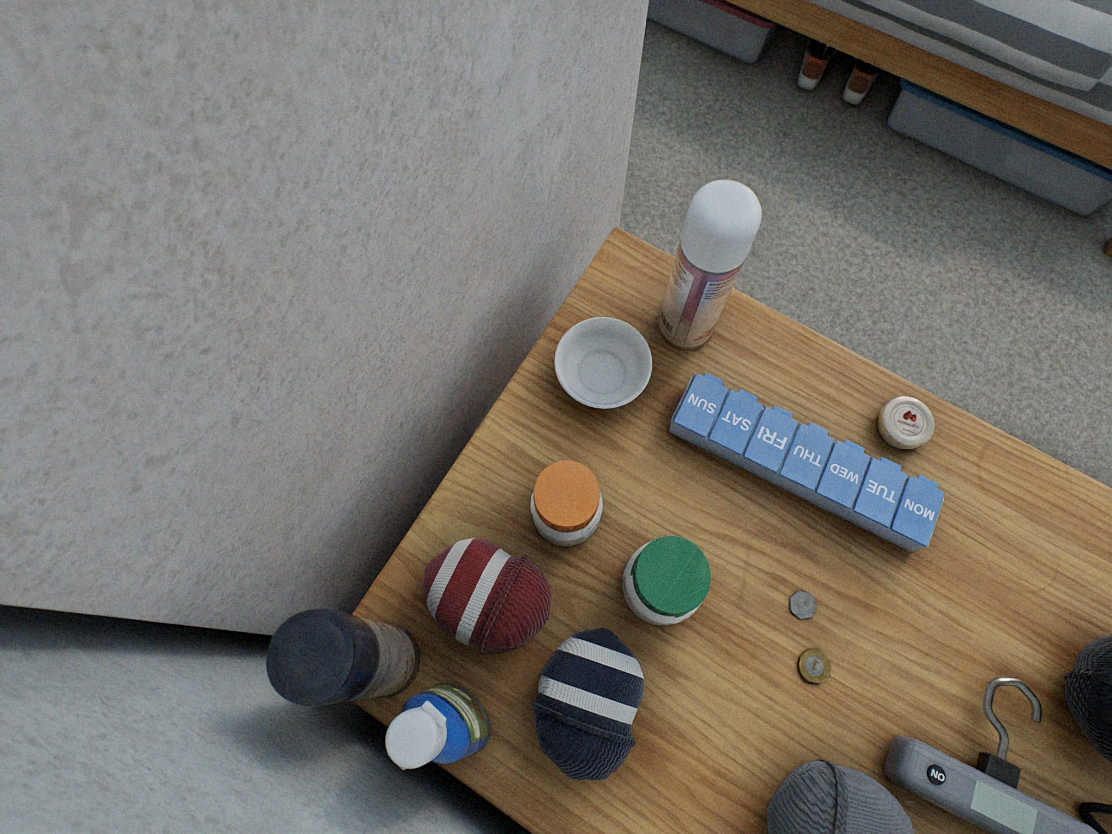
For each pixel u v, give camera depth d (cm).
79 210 21.9
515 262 59.4
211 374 31.5
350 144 32.1
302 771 37.7
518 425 56.1
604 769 43.3
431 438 62.9
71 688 29.8
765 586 51.7
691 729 48.4
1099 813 46.5
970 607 51.1
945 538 52.9
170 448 31.5
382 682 41.3
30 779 22.3
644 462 55.0
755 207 43.7
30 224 20.7
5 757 22.5
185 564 37.4
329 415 43.5
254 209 28.7
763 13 165.0
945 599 51.4
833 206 171.0
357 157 33.1
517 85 43.6
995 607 51.1
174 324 27.9
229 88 24.6
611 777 47.3
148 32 21.0
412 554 52.6
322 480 47.3
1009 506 53.7
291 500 44.7
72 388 25.1
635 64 61.4
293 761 38.2
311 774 38.1
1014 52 131.8
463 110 39.4
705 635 50.5
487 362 66.3
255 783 32.6
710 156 176.3
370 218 36.6
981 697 49.0
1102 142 146.5
